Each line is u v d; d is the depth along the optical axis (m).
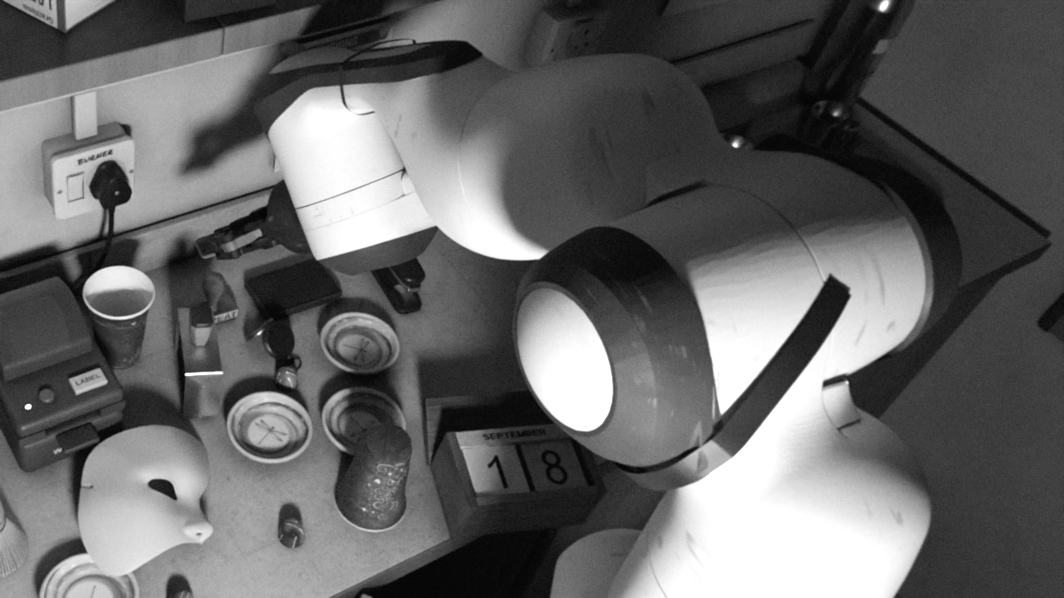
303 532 1.128
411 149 0.672
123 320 1.189
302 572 1.116
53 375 1.143
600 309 0.459
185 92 1.224
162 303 1.349
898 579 0.486
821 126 1.590
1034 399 1.727
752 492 0.485
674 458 0.477
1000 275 1.558
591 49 1.491
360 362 1.301
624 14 1.544
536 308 0.489
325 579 1.113
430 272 1.427
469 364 1.326
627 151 0.525
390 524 1.156
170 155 1.282
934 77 1.708
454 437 1.147
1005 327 1.732
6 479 1.159
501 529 1.159
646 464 0.487
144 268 1.375
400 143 0.687
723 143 0.545
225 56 1.190
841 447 0.480
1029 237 1.586
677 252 0.468
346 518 1.159
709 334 0.455
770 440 0.483
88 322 1.317
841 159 0.521
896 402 1.946
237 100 1.274
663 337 0.450
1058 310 1.630
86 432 1.140
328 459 1.213
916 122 1.756
